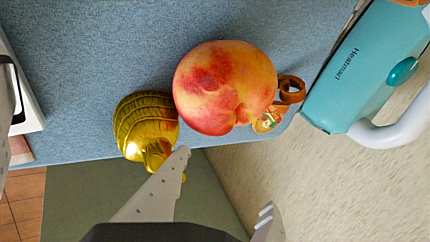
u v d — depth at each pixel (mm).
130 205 84
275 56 289
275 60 293
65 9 176
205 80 186
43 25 176
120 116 231
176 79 207
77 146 253
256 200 784
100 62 210
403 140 308
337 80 341
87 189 808
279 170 685
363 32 317
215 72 186
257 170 772
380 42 304
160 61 232
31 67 190
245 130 355
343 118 347
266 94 205
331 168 541
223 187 966
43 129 210
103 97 231
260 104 209
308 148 594
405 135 303
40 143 234
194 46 237
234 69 189
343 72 335
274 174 704
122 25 198
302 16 268
